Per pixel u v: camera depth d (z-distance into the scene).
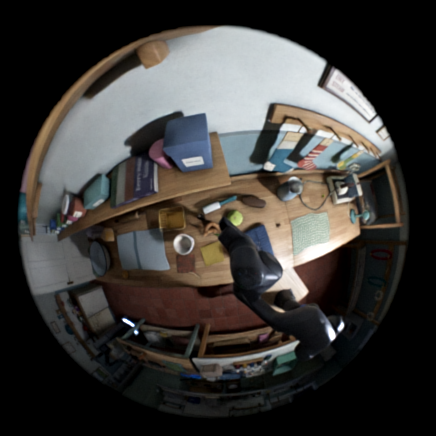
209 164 0.309
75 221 0.406
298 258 0.711
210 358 0.807
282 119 0.260
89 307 1.197
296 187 0.635
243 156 0.530
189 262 0.783
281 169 0.553
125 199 0.333
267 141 0.414
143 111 0.190
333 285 1.382
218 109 0.247
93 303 1.361
